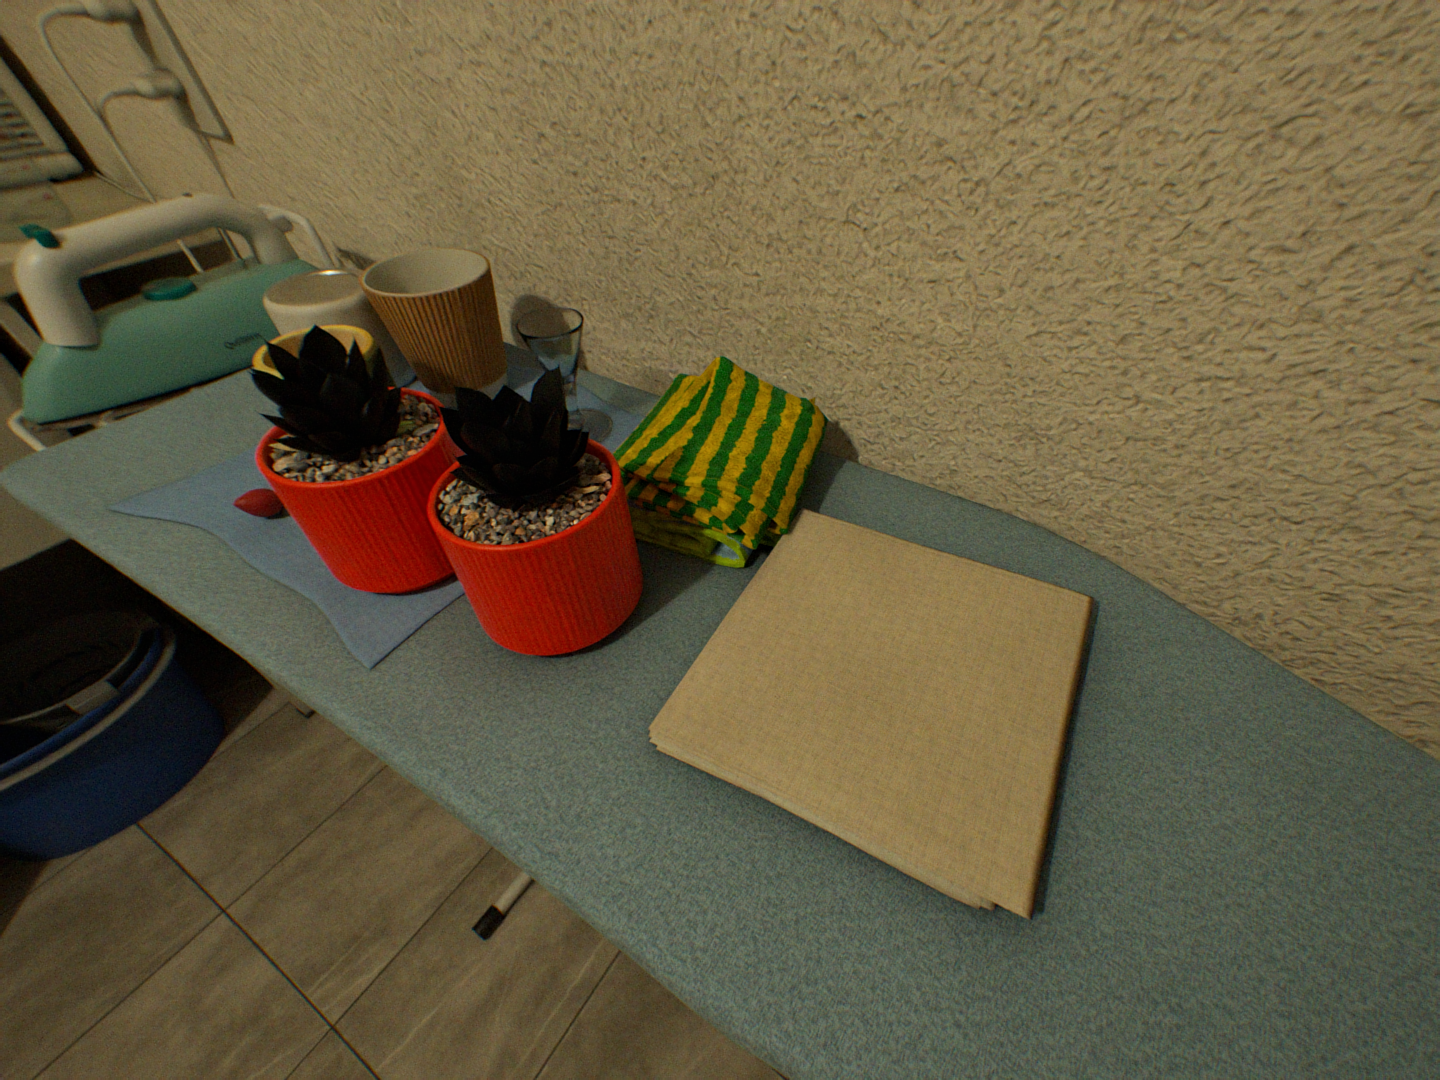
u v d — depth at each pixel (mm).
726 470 458
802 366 559
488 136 603
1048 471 494
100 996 1117
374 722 399
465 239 705
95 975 1138
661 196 537
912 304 474
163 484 571
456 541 358
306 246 891
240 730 1433
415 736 391
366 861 1226
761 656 398
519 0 508
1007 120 382
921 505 515
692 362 628
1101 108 358
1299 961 300
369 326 621
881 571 439
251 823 1290
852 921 312
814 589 431
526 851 344
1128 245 386
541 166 589
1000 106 380
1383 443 381
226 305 706
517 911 1152
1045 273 416
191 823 1299
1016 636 402
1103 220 385
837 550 455
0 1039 1093
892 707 369
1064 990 293
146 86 787
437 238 730
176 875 1235
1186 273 380
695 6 440
